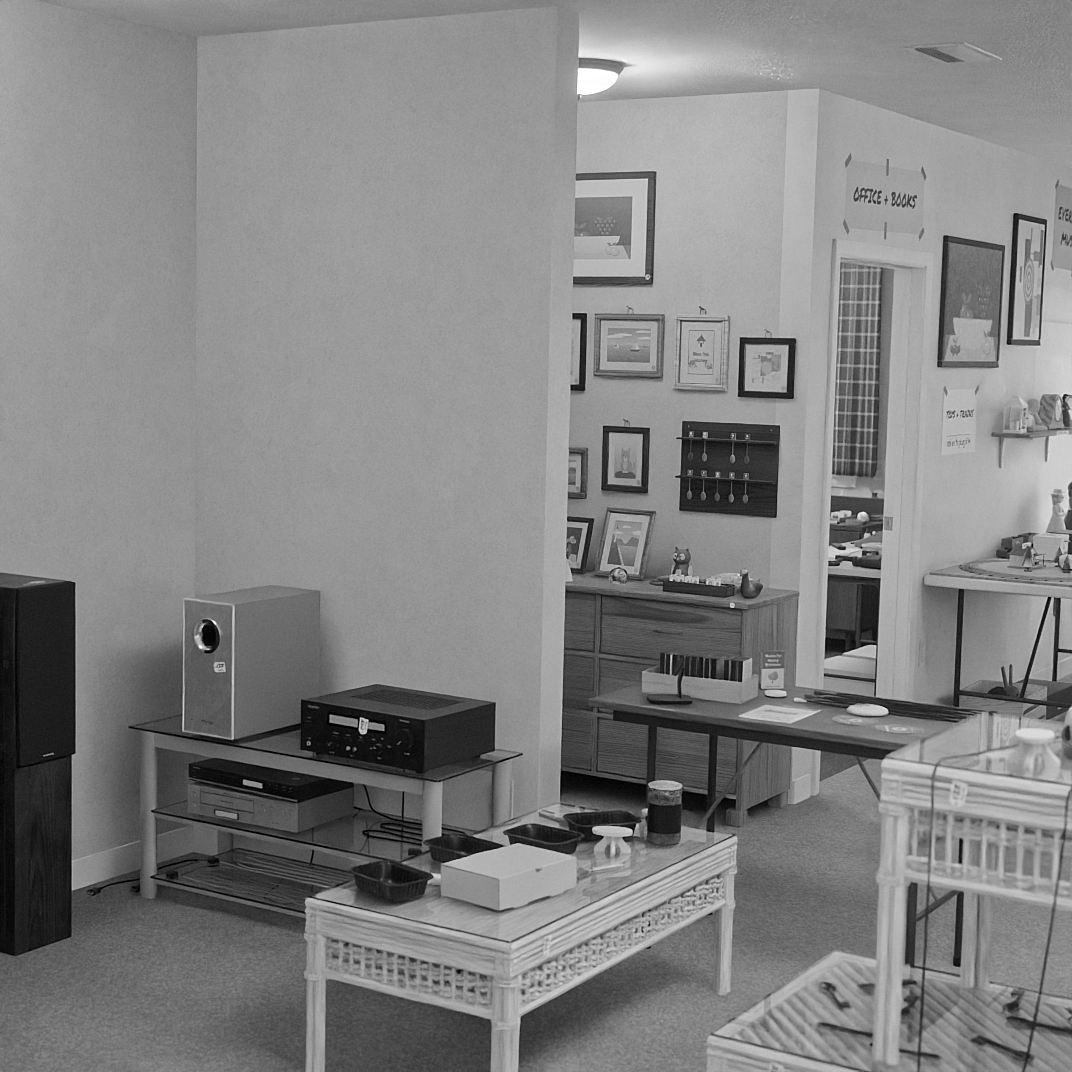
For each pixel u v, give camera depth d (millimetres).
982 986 3715
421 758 4944
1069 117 7272
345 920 4153
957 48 5613
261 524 5816
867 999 3669
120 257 5597
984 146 8127
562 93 5167
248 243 5758
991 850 3686
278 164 5672
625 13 5207
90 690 5626
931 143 7586
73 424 5486
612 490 7169
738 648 6469
